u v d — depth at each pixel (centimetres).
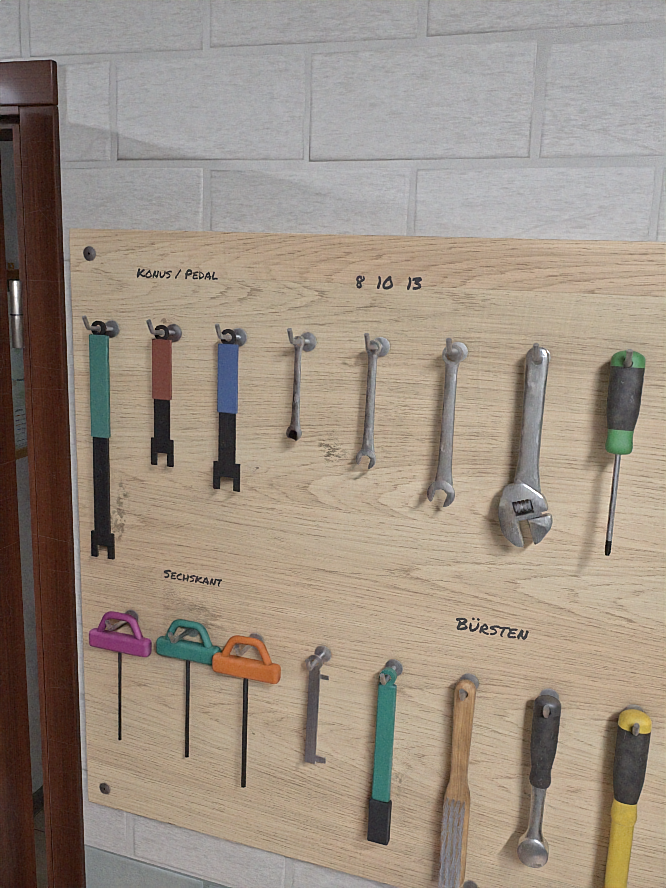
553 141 83.9
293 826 108.1
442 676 97.1
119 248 100.2
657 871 93.0
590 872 95.7
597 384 85.1
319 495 97.8
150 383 102.4
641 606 88.0
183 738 111.3
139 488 105.9
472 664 95.5
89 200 102.5
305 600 101.1
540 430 84.4
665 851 92.3
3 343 104.3
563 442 87.3
